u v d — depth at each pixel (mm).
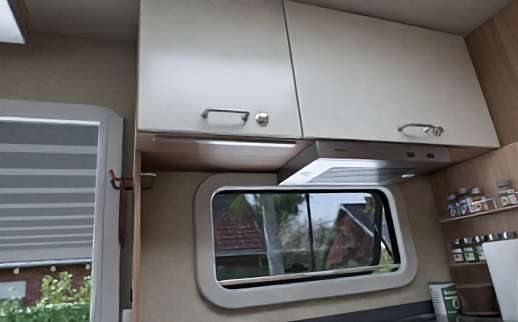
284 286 1090
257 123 898
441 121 1130
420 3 1159
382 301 1211
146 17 895
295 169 1070
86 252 3162
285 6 1072
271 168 1176
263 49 986
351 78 1060
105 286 919
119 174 1027
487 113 1225
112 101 1133
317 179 1158
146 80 836
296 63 1008
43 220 2358
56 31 1135
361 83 1067
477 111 1210
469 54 1336
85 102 1103
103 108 1110
